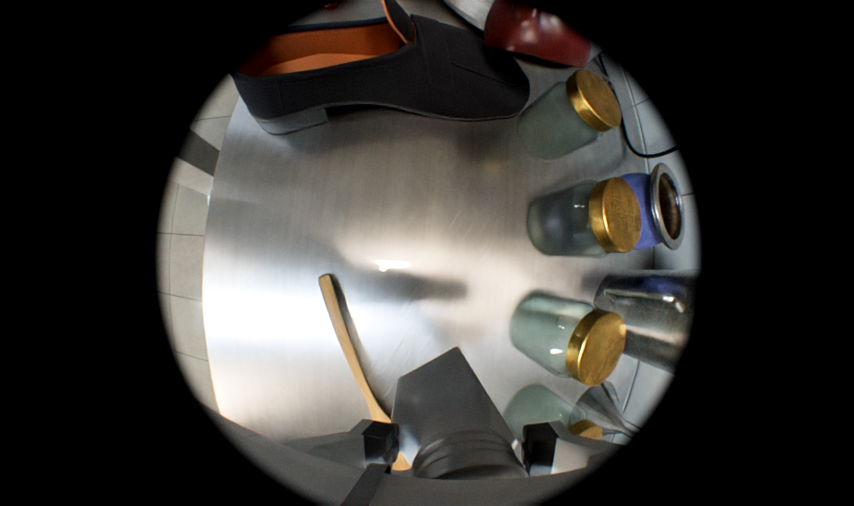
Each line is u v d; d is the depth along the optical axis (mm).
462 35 155
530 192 241
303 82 131
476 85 176
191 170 398
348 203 201
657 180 164
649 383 267
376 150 206
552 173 248
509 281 235
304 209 193
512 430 241
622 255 279
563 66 261
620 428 206
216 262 173
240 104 172
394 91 178
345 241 201
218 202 172
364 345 204
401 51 138
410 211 213
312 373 193
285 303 189
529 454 66
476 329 228
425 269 216
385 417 194
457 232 223
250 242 181
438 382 109
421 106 200
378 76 157
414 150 214
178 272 769
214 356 170
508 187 235
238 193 177
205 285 169
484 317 229
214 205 171
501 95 193
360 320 204
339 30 138
